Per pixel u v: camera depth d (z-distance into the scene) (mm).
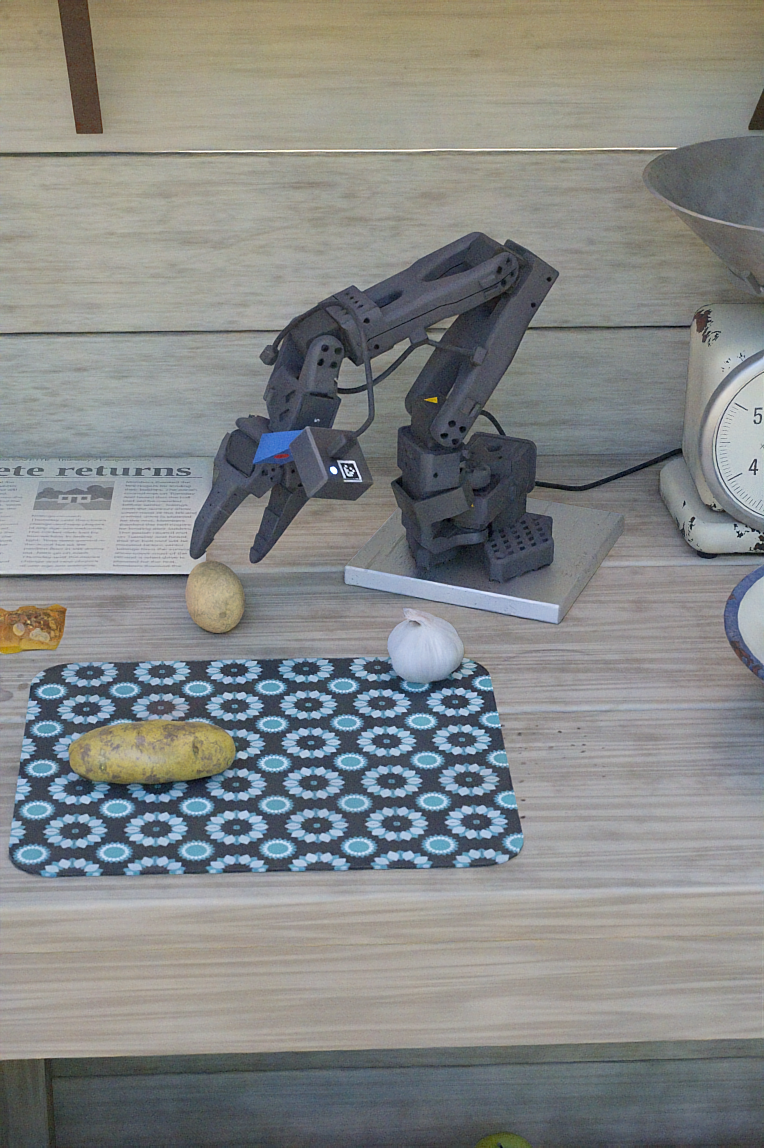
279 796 1501
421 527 1712
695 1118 2305
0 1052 1451
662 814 1493
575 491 1908
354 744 1557
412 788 1511
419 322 1631
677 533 1843
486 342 1659
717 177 1814
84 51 1710
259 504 1880
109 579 1764
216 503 1645
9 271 1881
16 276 1883
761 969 1457
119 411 1939
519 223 1888
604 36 1823
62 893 1410
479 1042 1469
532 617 1714
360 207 1874
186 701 1603
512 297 1653
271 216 1873
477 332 1672
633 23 1820
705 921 1432
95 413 1938
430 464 1683
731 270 1758
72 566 1766
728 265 1743
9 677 1634
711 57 1835
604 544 1793
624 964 1449
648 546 1823
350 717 1588
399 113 1840
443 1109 2282
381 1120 2283
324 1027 1457
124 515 1844
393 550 1777
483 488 1731
